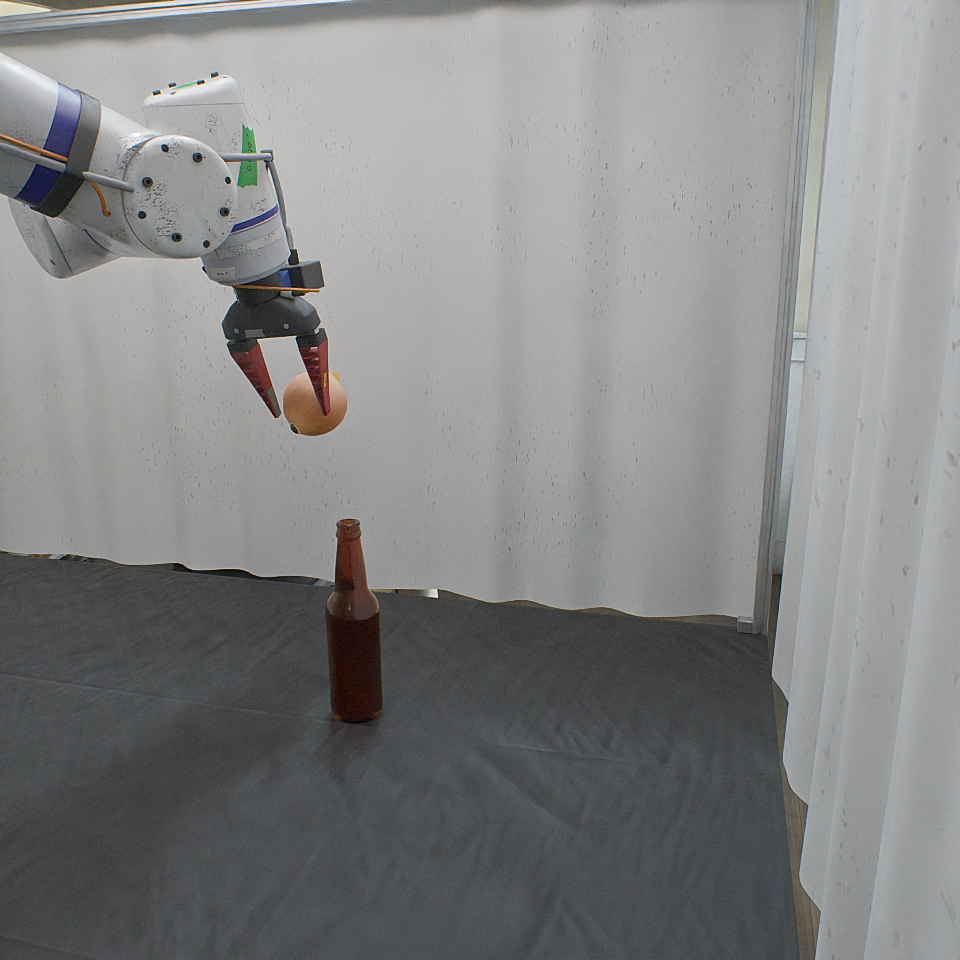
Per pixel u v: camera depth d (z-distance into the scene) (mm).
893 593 555
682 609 1291
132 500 1475
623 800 875
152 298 1389
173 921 721
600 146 1151
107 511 1498
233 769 929
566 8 1119
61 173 675
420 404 1316
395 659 1168
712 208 1141
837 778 636
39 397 1480
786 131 1100
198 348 1381
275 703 1060
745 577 1265
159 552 1503
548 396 1256
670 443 1224
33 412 1488
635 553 1276
